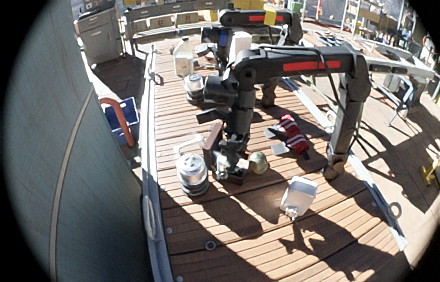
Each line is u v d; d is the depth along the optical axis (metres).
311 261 0.446
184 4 2.467
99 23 2.215
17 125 0.224
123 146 1.535
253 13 0.593
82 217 0.428
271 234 0.512
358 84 0.356
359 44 1.464
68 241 0.319
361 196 0.580
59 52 0.392
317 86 2.256
